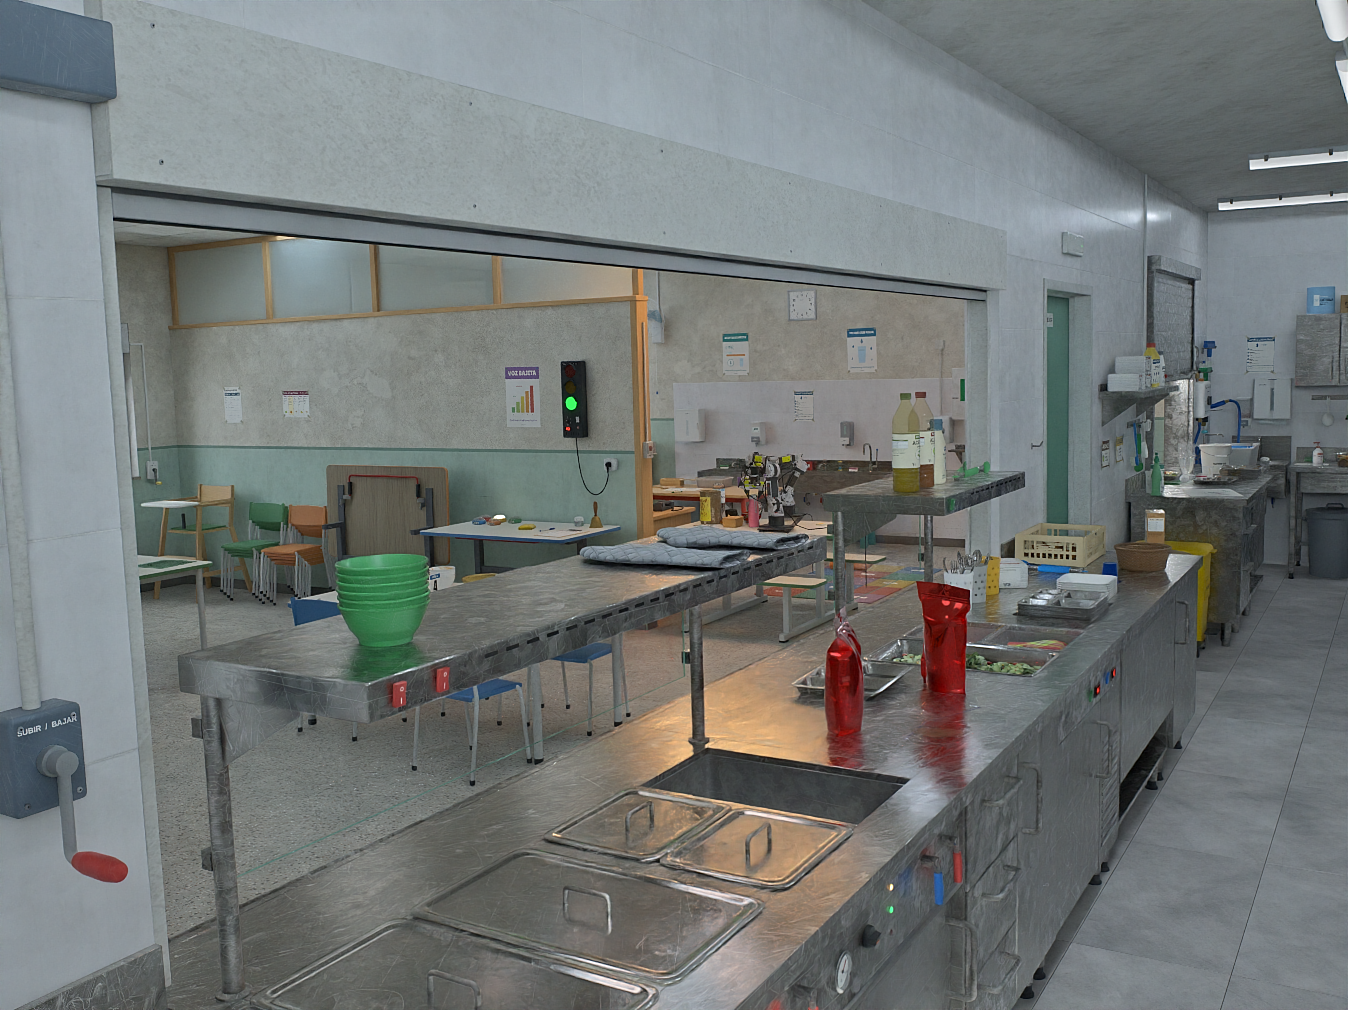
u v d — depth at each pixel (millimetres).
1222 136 6567
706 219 3035
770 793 2890
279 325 9922
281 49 1899
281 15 1940
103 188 1726
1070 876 3604
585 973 1863
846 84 3821
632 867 2265
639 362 8224
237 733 1766
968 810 2728
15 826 1608
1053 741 3360
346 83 2015
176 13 1737
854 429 12058
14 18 1511
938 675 3377
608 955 1926
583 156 2587
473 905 2120
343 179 2017
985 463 4156
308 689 1646
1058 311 6547
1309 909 3928
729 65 3183
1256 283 10103
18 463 1556
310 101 1952
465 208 2275
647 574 2356
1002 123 5225
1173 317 8715
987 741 2943
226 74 1813
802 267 3650
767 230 3316
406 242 2252
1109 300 7098
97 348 1689
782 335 12347
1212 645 7487
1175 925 3852
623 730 3121
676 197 2911
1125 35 4413
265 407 10106
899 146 4217
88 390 1679
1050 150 5899
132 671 1751
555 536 7897
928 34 4335
